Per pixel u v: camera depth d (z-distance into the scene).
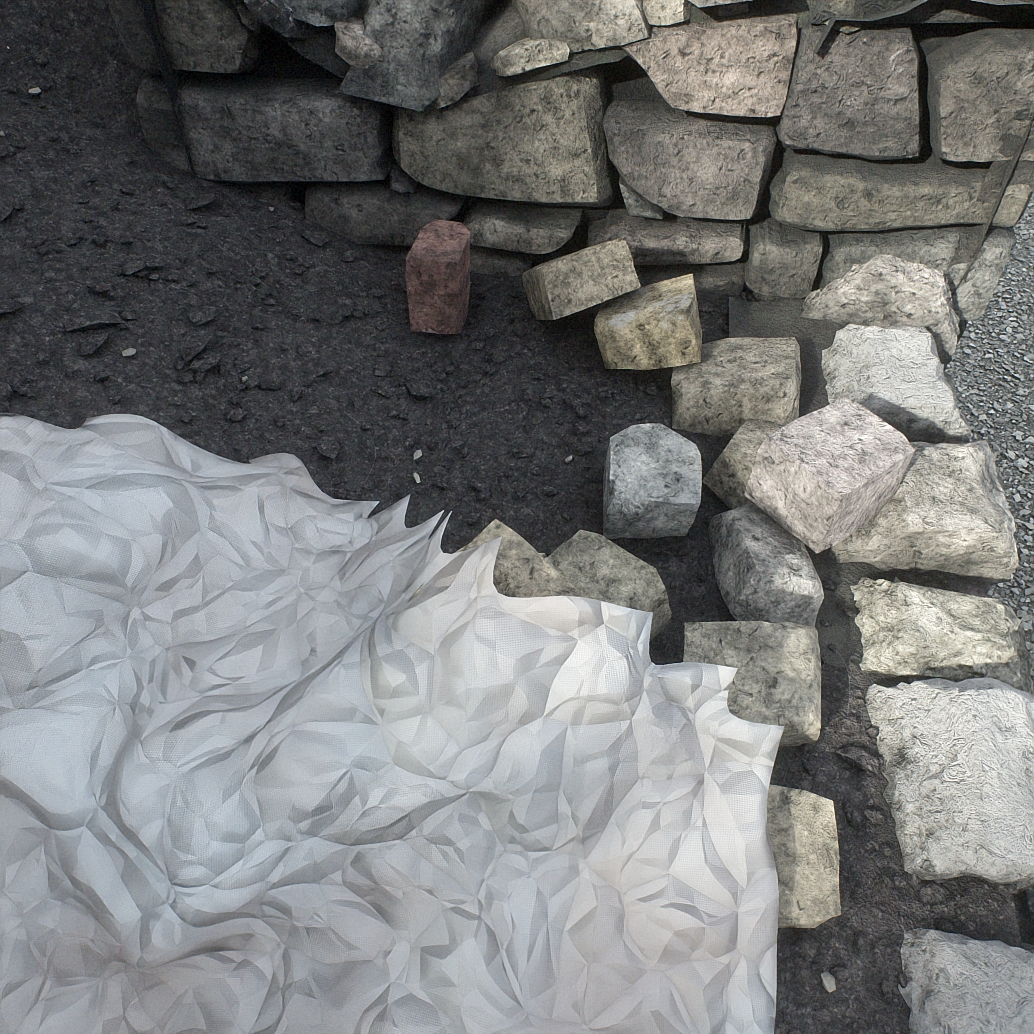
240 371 1.217
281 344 1.265
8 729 0.712
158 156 1.395
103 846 0.716
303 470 0.925
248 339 1.253
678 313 1.186
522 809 0.720
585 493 1.178
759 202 1.319
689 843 0.764
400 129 1.306
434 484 1.184
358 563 0.826
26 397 1.091
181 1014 0.749
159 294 1.242
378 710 0.677
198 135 1.352
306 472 0.930
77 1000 0.747
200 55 1.272
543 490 1.165
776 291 1.386
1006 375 2.781
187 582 0.790
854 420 1.013
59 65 1.395
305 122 1.308
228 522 0.825
